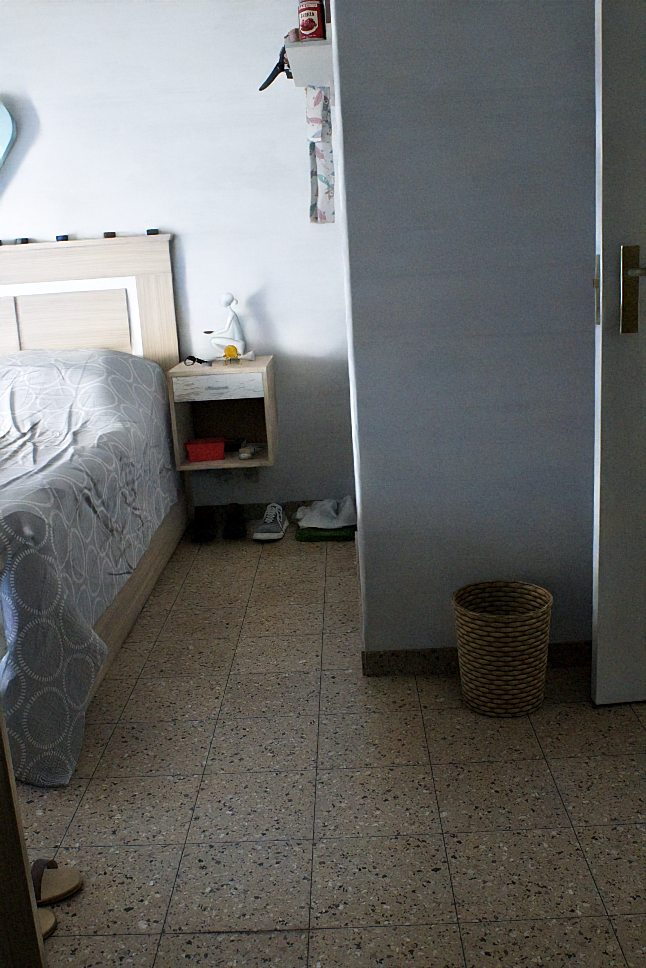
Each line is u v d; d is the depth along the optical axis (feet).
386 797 6.231
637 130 6.223
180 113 11.849
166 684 8.120
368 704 7.544
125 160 12.000
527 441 7.538
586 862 5.431
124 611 9.142
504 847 5.624
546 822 5.842
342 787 6.382
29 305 12.348
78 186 12.088
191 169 12.014
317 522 11.986
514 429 7.516
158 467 10.944
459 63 6.857
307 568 10.924
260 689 7.923
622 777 6.276
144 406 10.758
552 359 7.375
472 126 6.963
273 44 11.629
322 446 12.869
